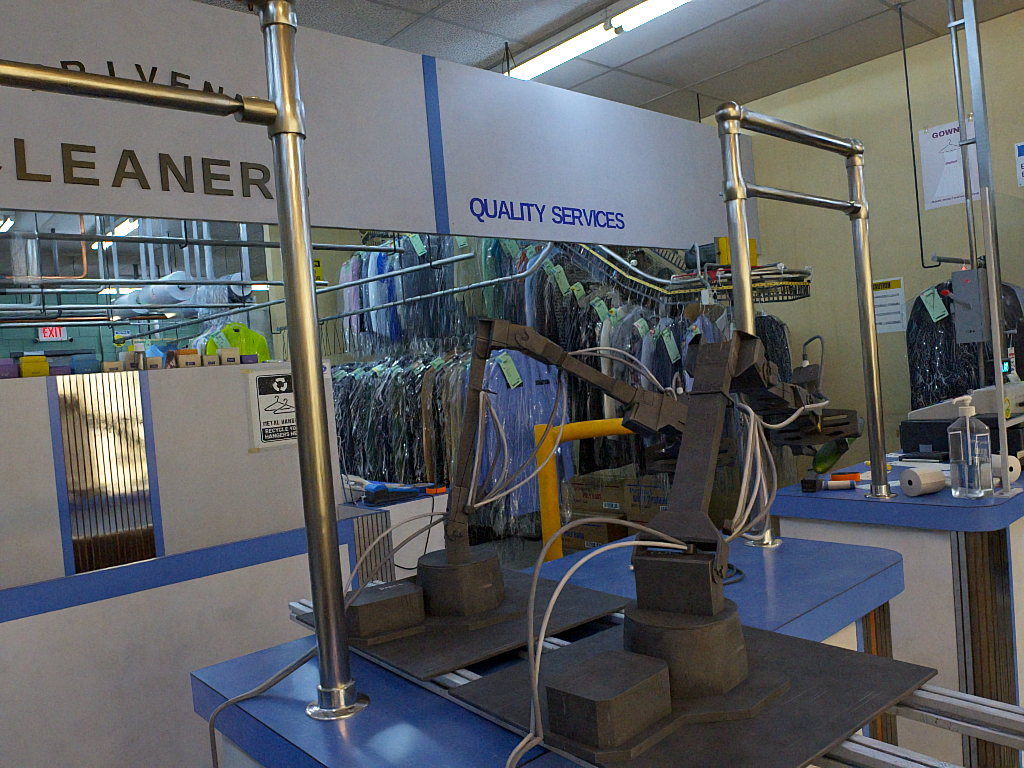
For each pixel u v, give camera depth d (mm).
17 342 9907
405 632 1096
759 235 4916
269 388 2596
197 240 3240
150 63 2528
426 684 990
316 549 937
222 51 2689
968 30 3179
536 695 733
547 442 3300
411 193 3187
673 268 5434
